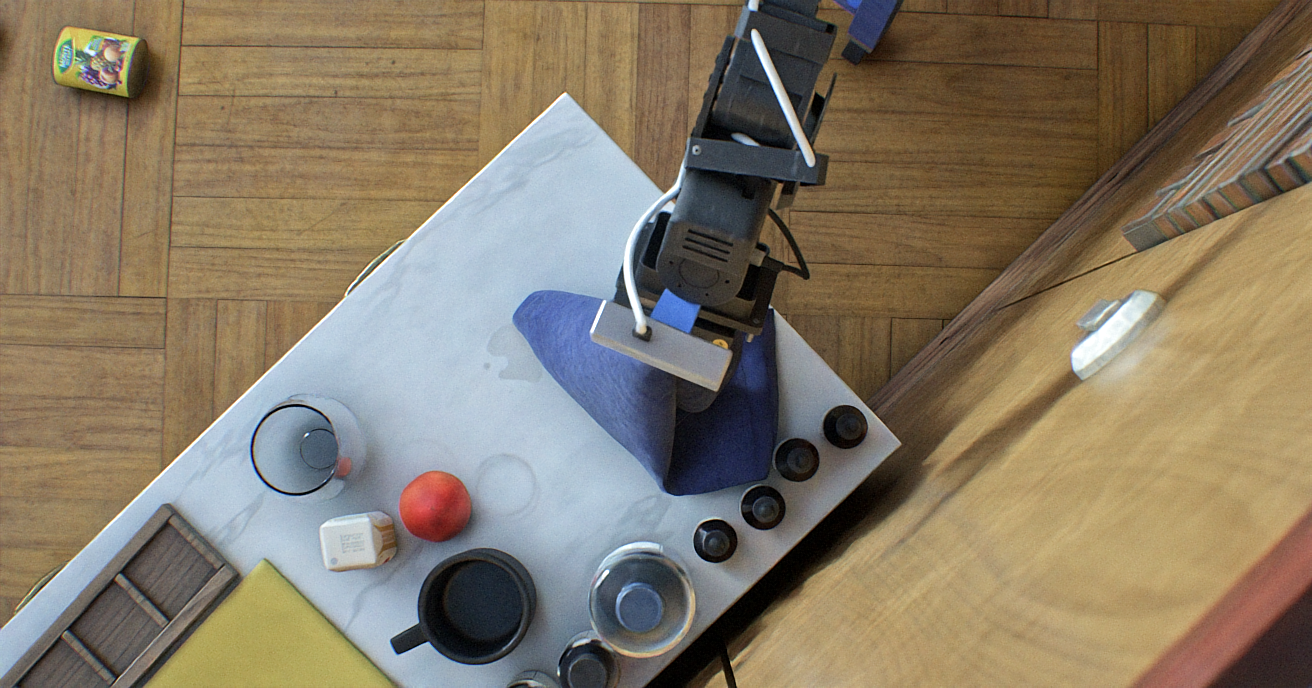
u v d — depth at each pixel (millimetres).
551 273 1542
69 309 2360
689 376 1234
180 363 2358
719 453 1513
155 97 2373
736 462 1504
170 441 2353
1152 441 863
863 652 1007
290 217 2367
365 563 1426
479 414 1536
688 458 1520
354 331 1539
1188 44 2381
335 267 2364
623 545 1532
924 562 1101
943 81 2377
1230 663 503
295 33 2378
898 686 858
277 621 1520
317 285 2363
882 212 2369
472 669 1527
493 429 1536
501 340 1539
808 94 1186
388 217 2367
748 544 1532
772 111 1193
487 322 1540
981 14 2382
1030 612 771
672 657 1528
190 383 2356
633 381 1419
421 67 2376
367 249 2365
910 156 2373
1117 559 727
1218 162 1401
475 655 1443
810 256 2366
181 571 1519
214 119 2372
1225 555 610
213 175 2369
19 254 2363
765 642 1367
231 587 1529
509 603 1521
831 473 1535
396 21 2379
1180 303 1142
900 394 2307
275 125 2372
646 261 1332
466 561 1520
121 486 2350
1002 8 2382
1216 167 1390
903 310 2364
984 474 1206
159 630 1516
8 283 2362
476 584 1521
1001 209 2370
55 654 1515
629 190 1545
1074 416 1109
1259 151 1246
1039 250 2330
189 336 2359
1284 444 666
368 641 1528
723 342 1329
